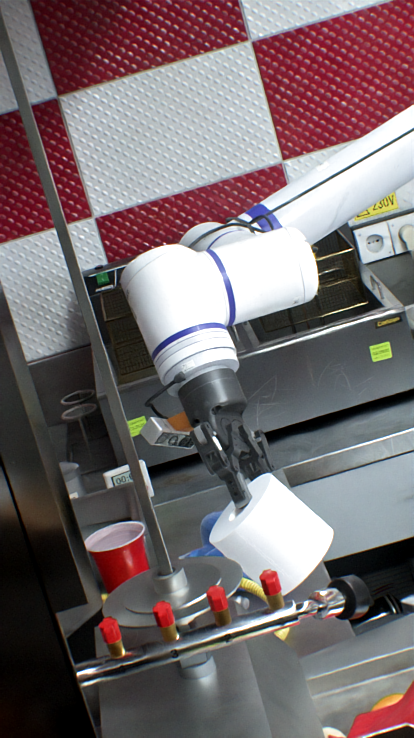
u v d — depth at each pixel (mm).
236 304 2035
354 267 3098
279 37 3301
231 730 1676
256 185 3374
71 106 3297
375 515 2896
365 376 3003
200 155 3347
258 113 3336
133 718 1738
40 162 1656
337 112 3351
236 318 2052
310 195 2195
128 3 3257
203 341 1983
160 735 1692
